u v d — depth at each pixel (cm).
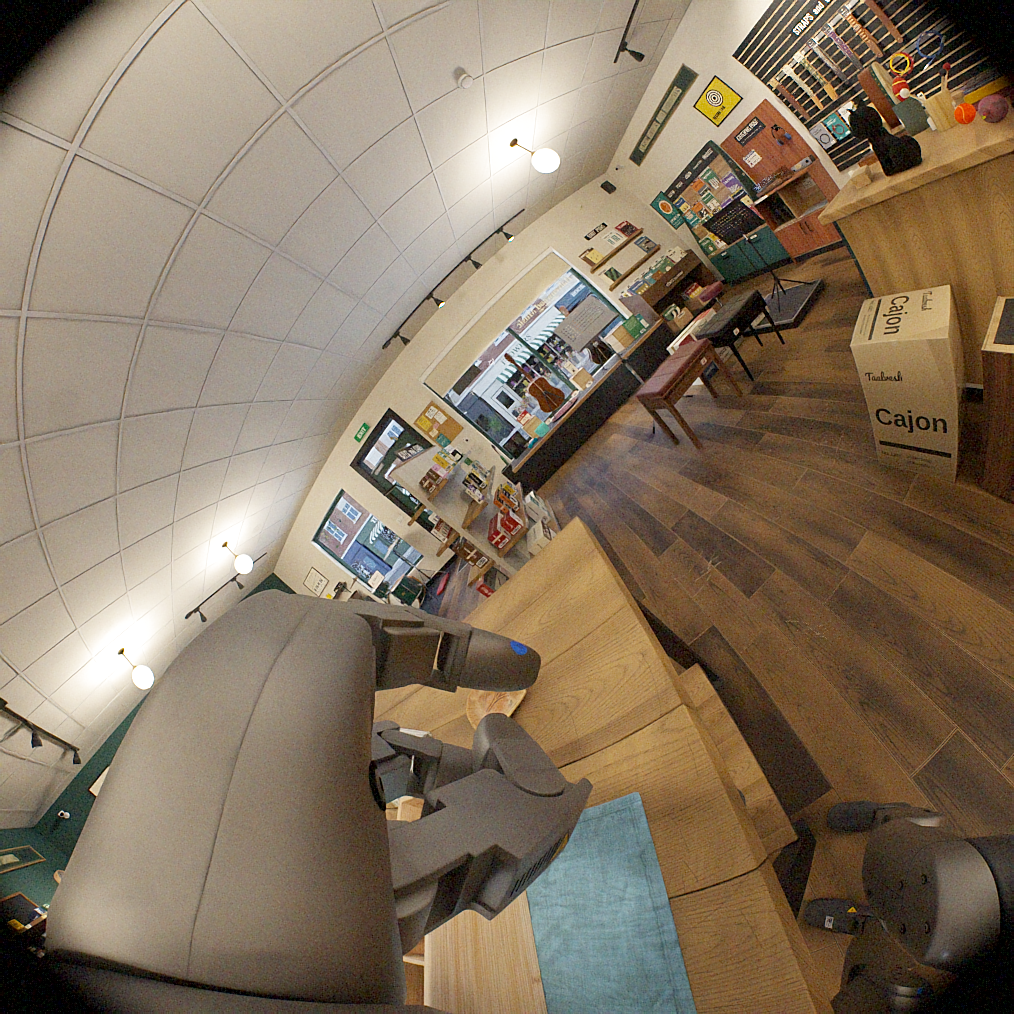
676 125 123.9
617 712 22.7
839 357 86.7
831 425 81.4
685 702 19.1
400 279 236.1
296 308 154.4
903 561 35.2
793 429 102.8
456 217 204.0
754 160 105.5
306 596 6.9
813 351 107.8
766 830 20.1
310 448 354.6
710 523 122.2
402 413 420.3
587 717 24.7
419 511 179.6
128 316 41.6
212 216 46.5
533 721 29.5
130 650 118.7
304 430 305.9
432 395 412.8
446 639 10.9
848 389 76.7
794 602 65.3
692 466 161.1
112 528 82.5
